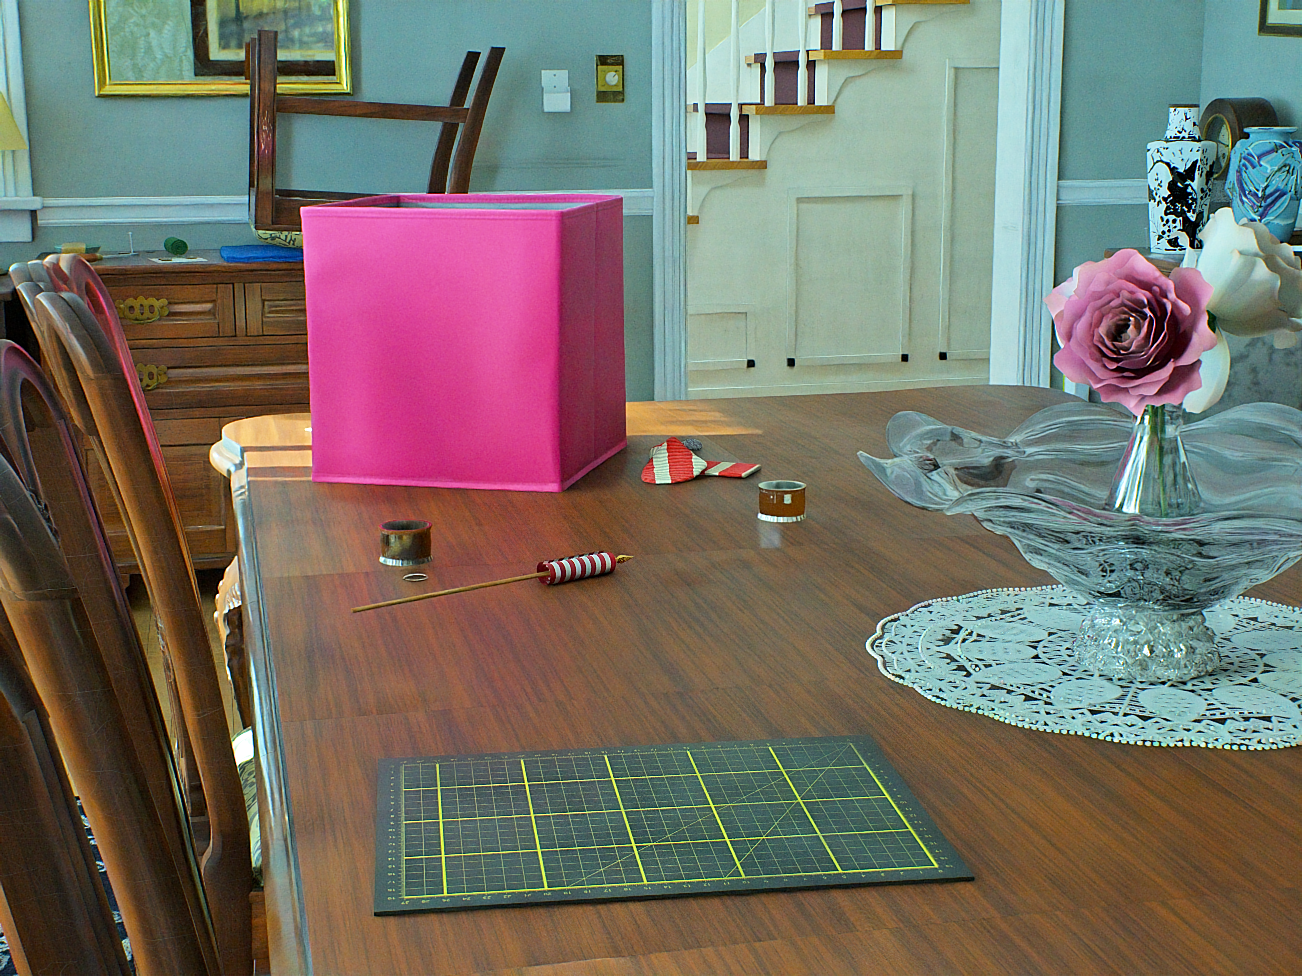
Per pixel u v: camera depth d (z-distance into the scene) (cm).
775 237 678.2
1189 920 92.4
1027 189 510.2
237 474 212.1
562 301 187.9
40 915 73.2
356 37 465.4
